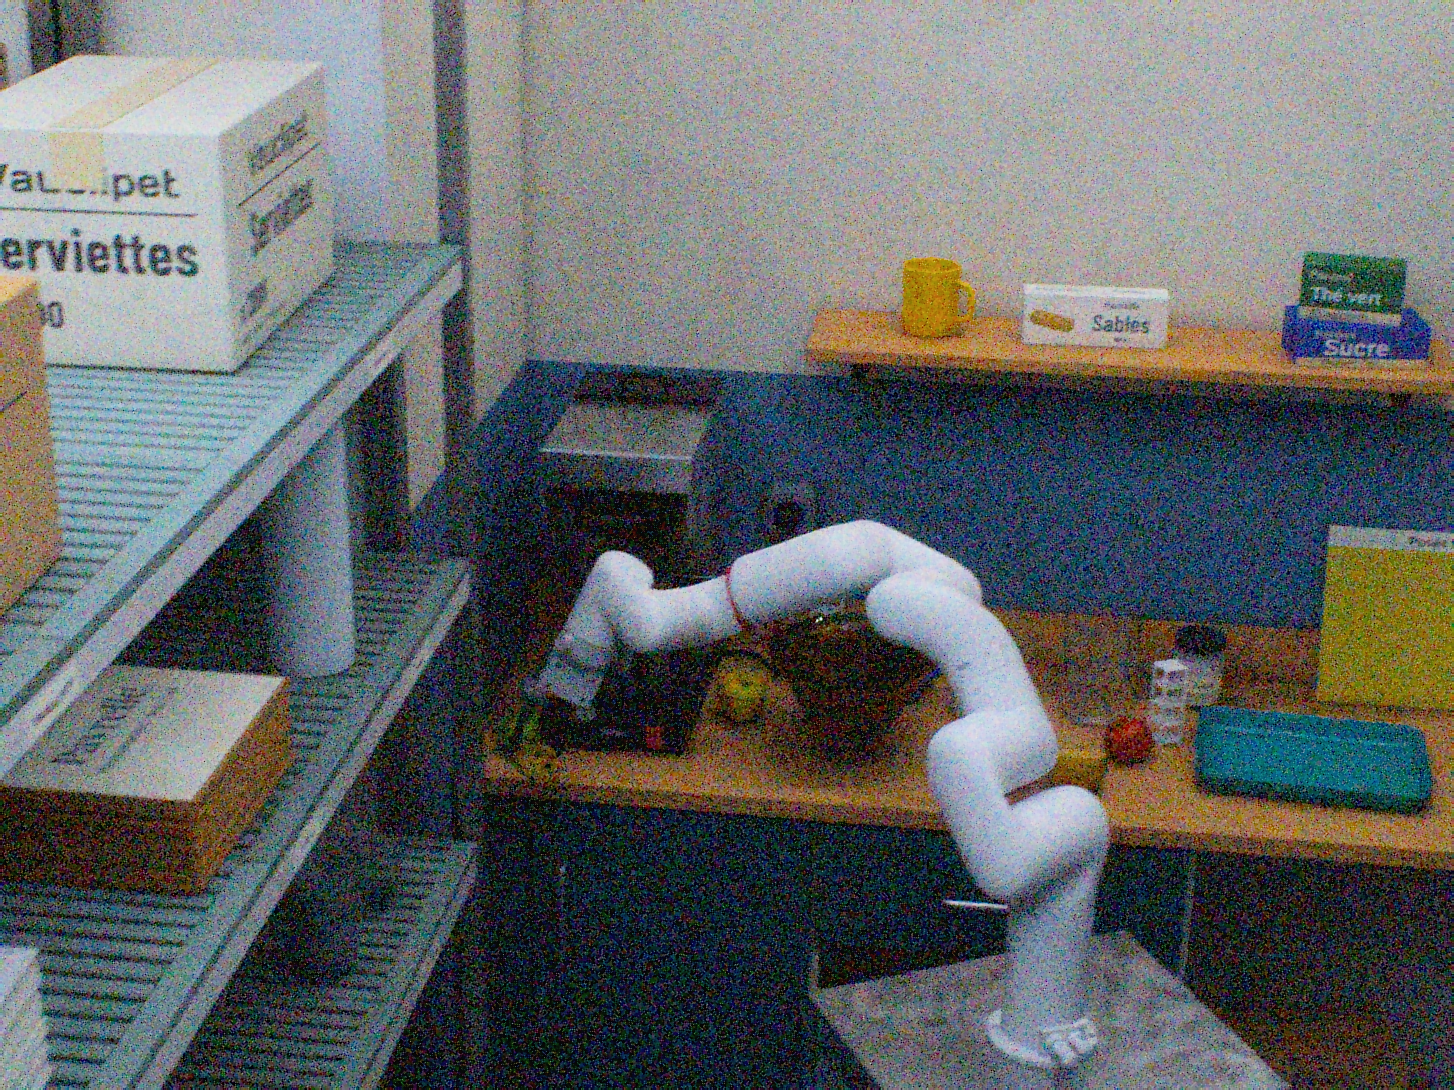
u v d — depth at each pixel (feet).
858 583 8.930
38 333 5.410
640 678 10.382
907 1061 8.780
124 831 6.508
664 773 10.261
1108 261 10.684
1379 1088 10.828
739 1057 10.586
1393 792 10.160
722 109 10.688
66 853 6.559
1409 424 10.753
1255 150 10.412
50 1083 5.752
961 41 10.426
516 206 10.823
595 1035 10.654
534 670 11.252
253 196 7.115
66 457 6.309
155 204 6.852
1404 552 10.923
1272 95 10.317
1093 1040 8.867
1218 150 10.435
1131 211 10.587
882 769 10.322
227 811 6.718
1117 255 10.668
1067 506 11.130
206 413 6.685
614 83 10.717
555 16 10.646
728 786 10.153
